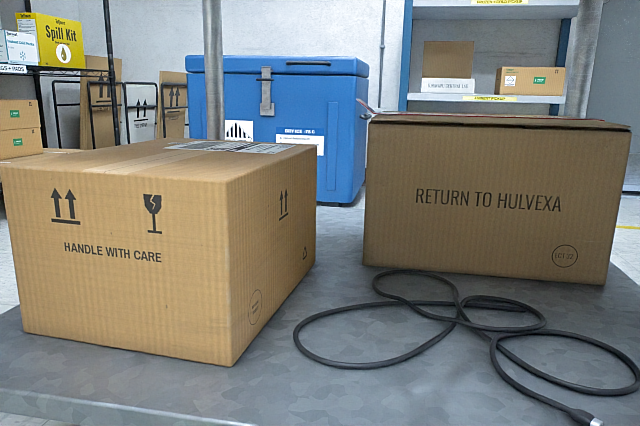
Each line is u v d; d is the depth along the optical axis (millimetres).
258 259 497
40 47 1983
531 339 518
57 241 468
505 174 656
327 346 496
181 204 424
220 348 450
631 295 638
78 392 413
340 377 443
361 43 2466
